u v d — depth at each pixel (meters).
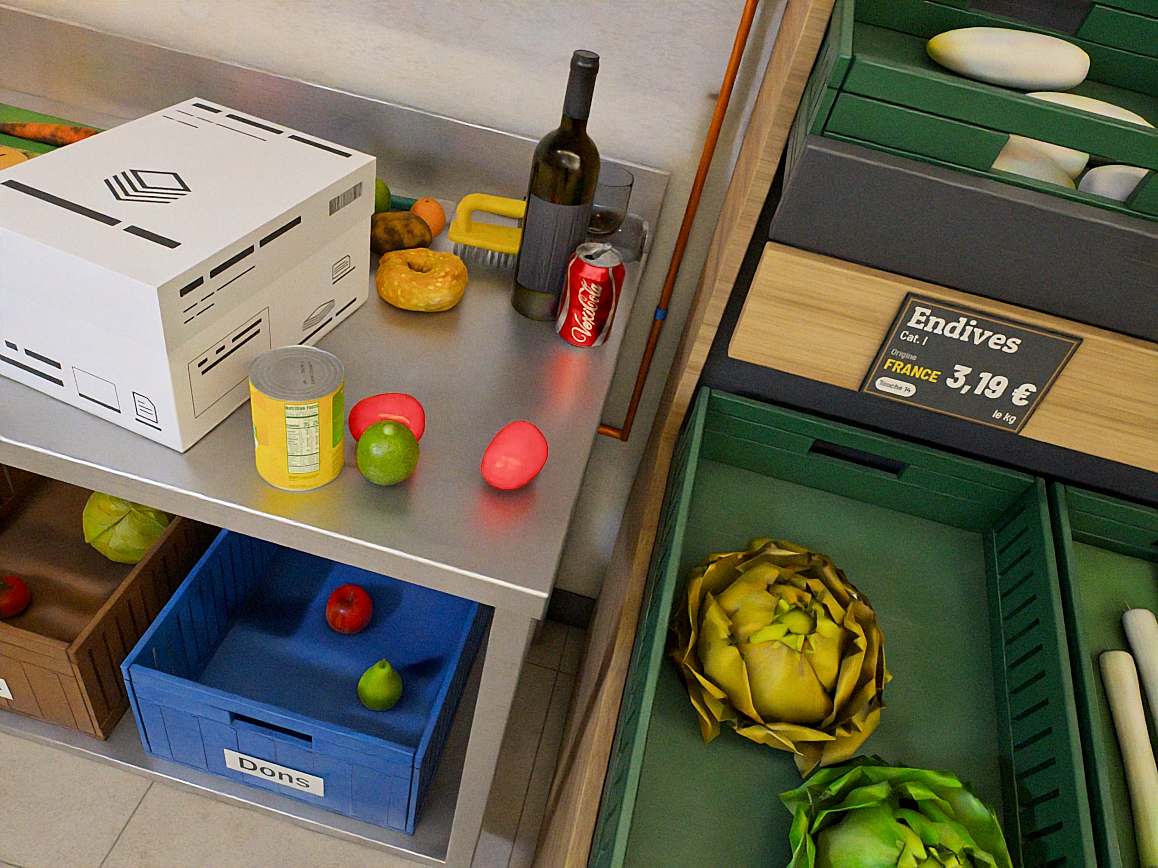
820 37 0.716
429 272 0.952
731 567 0.873
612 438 1.425
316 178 0.800
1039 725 0.801
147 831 1.302
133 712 1.099
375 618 1.398
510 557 0.709
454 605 1.447
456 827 1.015
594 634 1.394
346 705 1.270
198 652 1.242
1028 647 0.856
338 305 0.903
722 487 1.014
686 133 1.089
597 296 0.915
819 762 0.825
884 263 0.713
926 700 0.879
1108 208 0.648
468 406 0.852
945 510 0.999
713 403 0.955
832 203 0.681
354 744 1.025
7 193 0.684
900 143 0.650
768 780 0.809
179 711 1.070
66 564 1.371
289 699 1.261
